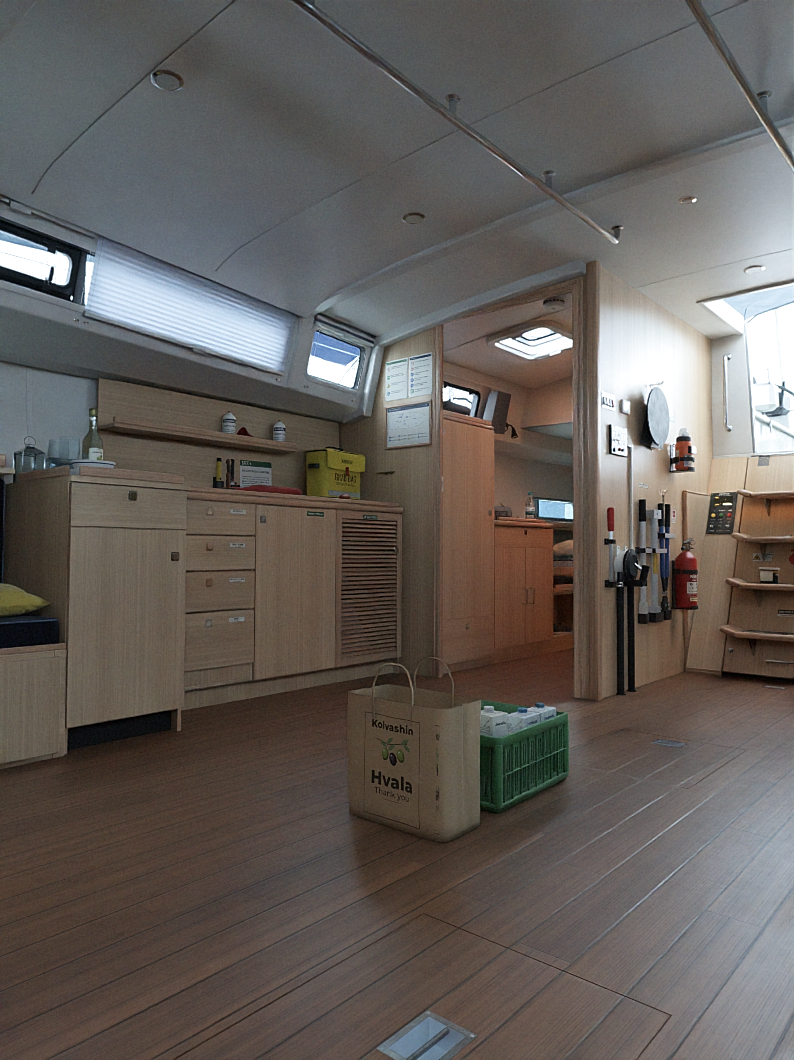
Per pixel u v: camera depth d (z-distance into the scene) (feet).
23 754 7.395
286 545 11.256
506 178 8.706
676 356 13.618
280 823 5.867
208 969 3.811
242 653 10.592
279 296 11.432
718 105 7.283
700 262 11.221
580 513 11.093
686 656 13.583
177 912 4.412
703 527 14.311
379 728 5.900
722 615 13.476
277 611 11.096
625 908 4.490
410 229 9.899
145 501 8.541
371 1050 3.199
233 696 10.650
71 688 7.842
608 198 9.207
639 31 6.262
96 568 8.078
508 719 6.736
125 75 6.790
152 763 7.510
